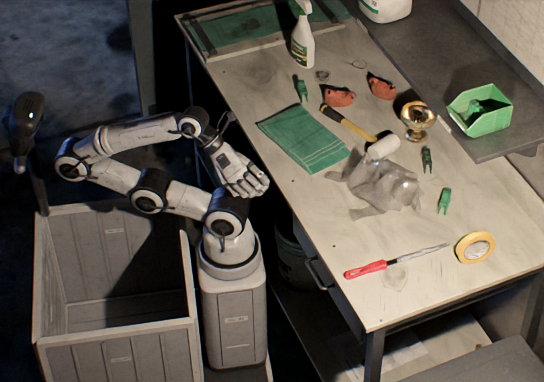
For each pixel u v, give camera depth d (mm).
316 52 3652
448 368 2926
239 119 3365
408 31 3065
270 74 3549
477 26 3062
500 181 3179
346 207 3079
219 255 3149
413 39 3036
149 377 3152
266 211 3887
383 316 2775
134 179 3067
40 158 4500
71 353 2997
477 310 3641
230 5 3853
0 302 3898
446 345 3528
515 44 2908
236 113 3387
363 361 3461
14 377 3650
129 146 2951
